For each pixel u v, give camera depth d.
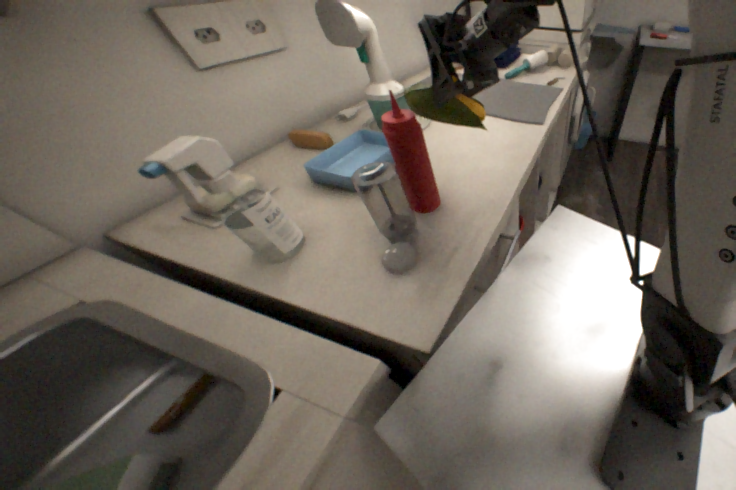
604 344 0.300
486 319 0.317
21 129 0.346
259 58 0.564
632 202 1.856
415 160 0.397
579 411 0.255
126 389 0.389
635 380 0.261
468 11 1.285
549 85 0.959
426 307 0.347
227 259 0.392
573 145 2.206
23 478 0.323
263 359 0.298
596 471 0.225
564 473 0.224
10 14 0.314
